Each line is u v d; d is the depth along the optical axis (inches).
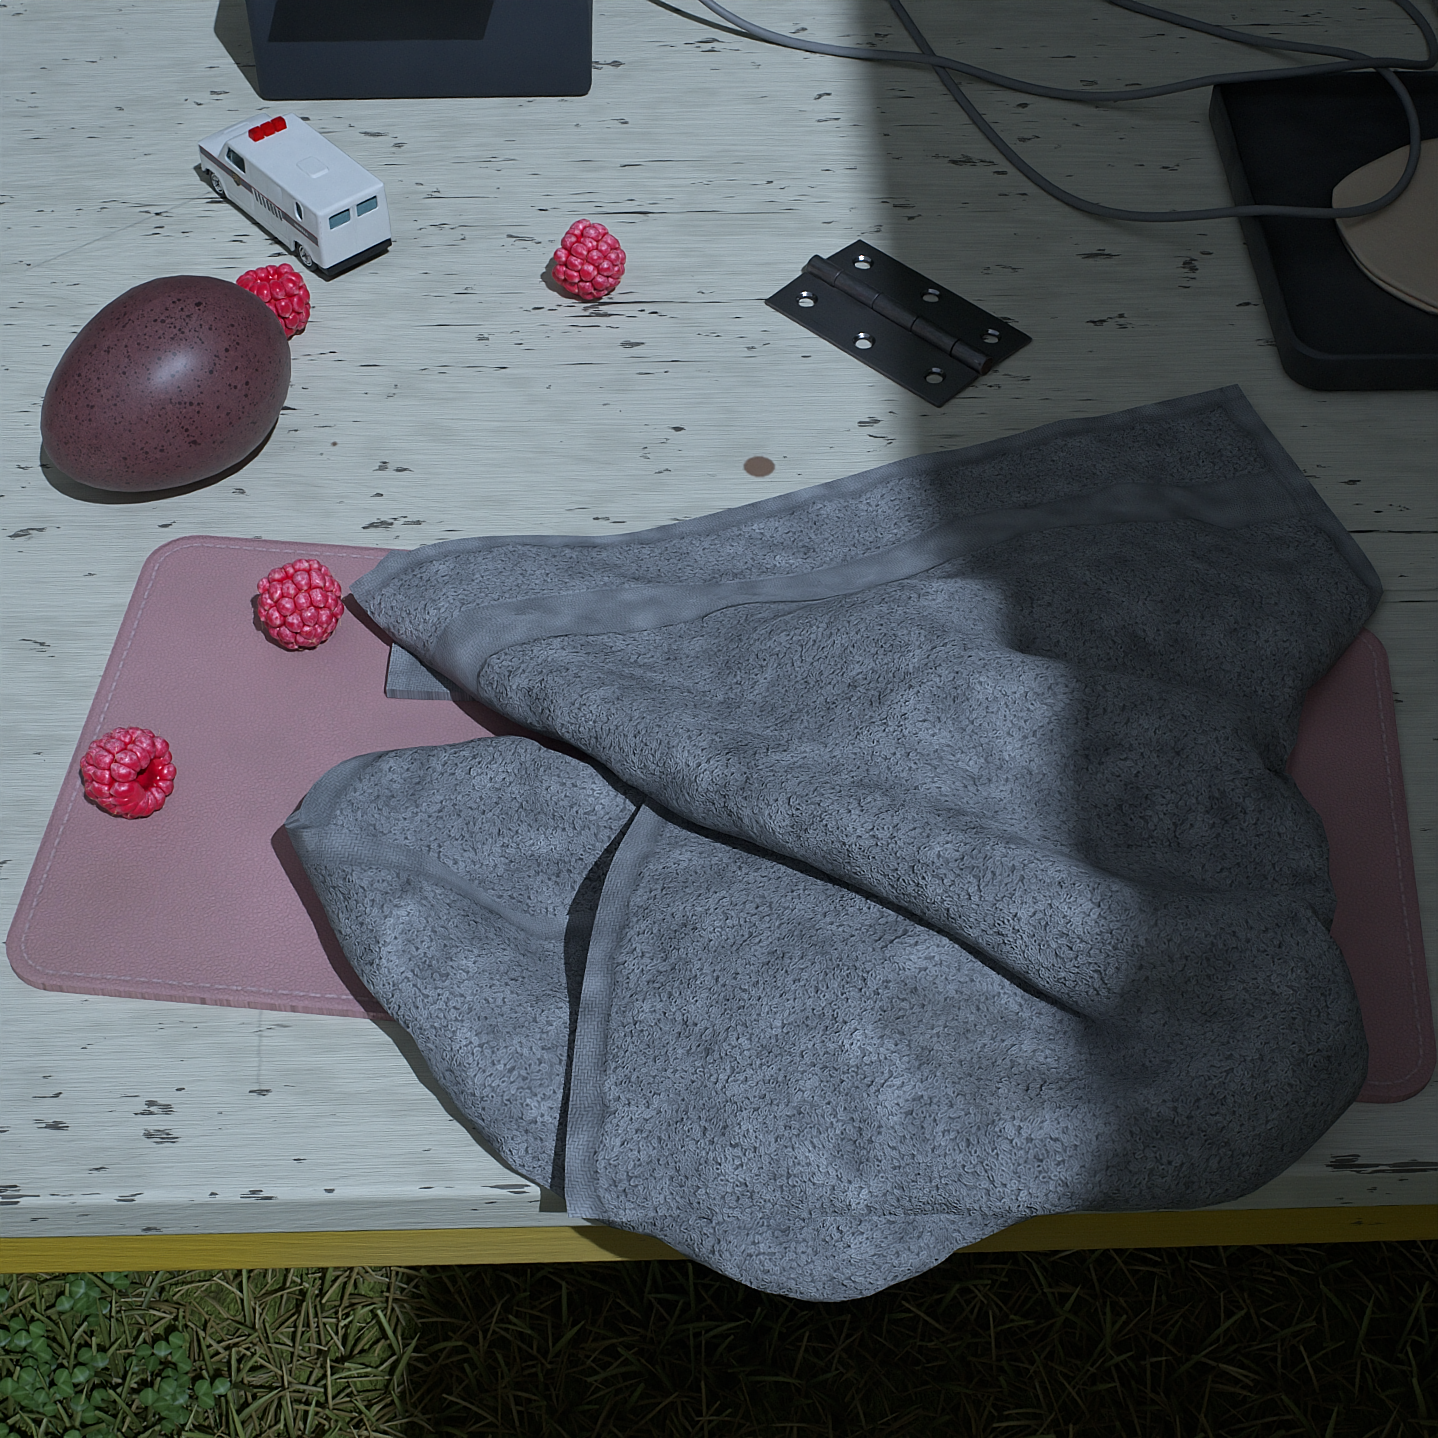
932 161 32.80
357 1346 52.51
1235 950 20.22
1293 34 35.03
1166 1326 52.40
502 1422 51.09
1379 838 24.65
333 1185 21.97
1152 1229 25.97
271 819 24.71
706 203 32.11
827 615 24.38
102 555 27.50
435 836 23.83
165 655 26.27
